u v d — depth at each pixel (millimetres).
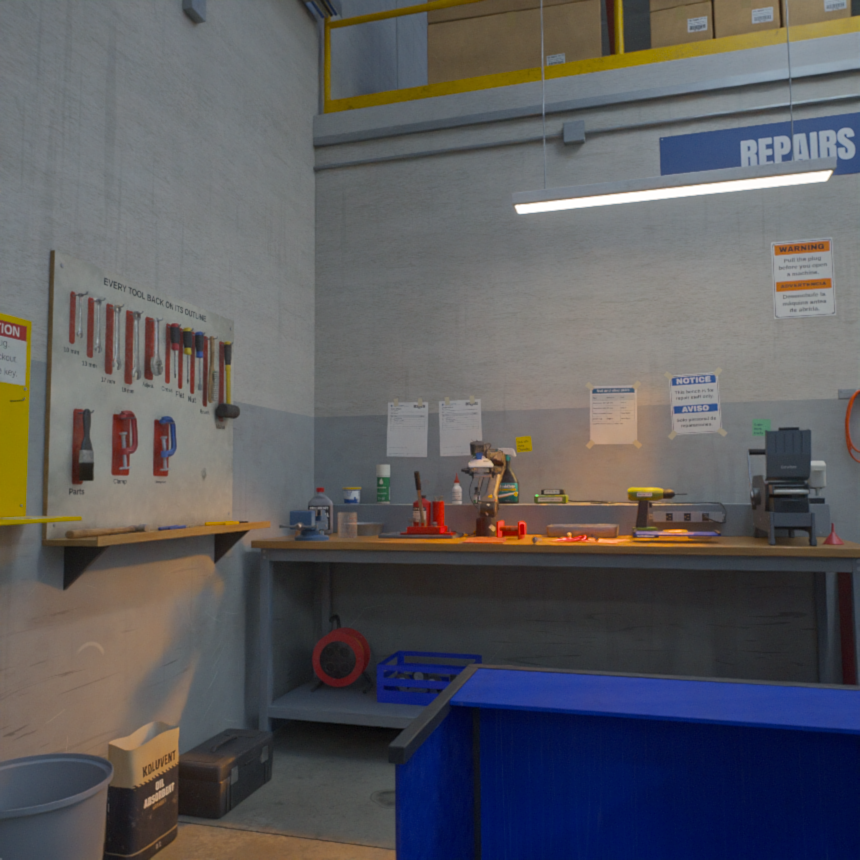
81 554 2312
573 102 3804
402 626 3887
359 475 4009
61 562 2319
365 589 3956
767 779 1665
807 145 3515
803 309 3471
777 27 4069
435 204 4000
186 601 2934
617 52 3824
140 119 2749
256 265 3542
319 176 4199
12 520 1895
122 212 2639
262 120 3640
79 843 1718
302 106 4078
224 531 2841
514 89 3894
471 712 1831
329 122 4172
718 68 3622
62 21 2390
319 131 4185
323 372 4108
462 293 3924
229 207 3325
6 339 2131
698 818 1698
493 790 1826
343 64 4665
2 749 2090
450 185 3984
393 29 5646
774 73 3551
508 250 3873
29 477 2209
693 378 3582
